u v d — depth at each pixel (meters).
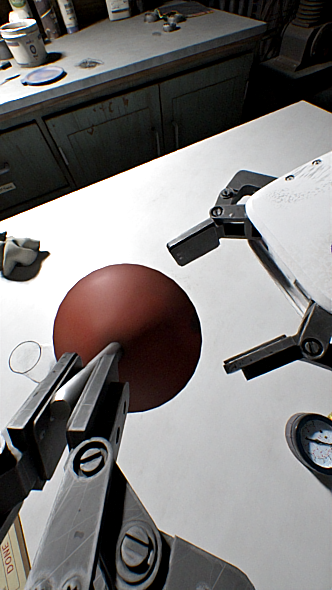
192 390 0.388
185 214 0.605
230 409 0.369
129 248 0.560
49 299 0.504
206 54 0.755
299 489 0.314
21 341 0.459
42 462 0.072
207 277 0.500
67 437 0.067
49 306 0.495
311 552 0.284
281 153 0.706
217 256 0.526
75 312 0.160
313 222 0.119
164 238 0.568
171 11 0.934
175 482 0.329
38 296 0.510
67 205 0.663
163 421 0.368
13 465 0.062
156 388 0.159
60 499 0.051
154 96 0.778
